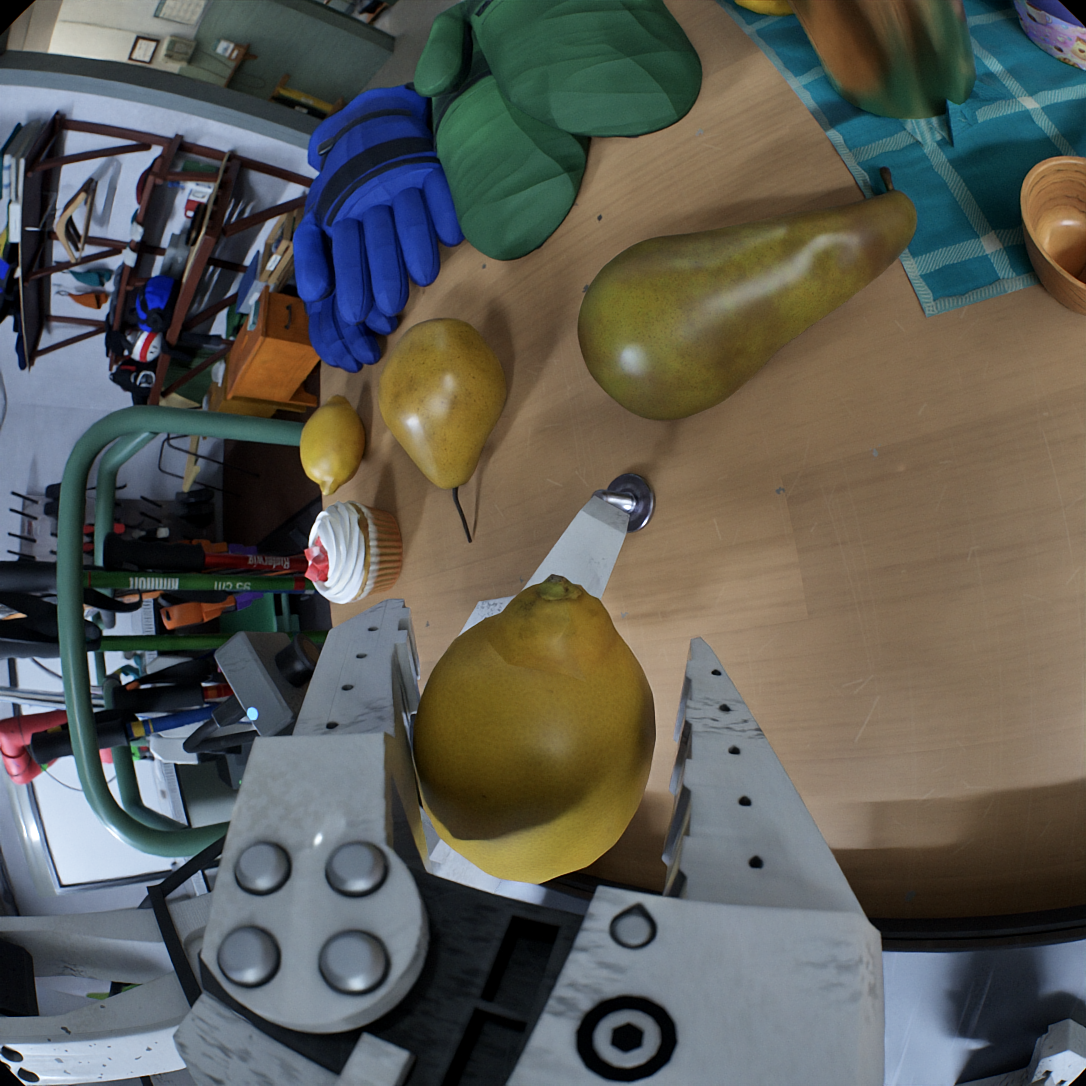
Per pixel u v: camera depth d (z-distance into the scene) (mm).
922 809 127
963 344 121
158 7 1175
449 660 89
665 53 147
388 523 324
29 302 1454
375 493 353
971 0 74
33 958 61
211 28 1528
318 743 55
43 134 778
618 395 161
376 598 351
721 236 132
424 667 310
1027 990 63
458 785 78
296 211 1783
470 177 234
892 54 86
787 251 123
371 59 2218
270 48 1871
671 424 198
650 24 144
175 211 1611
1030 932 81
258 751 53
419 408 224
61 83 691
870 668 146
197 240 1371
